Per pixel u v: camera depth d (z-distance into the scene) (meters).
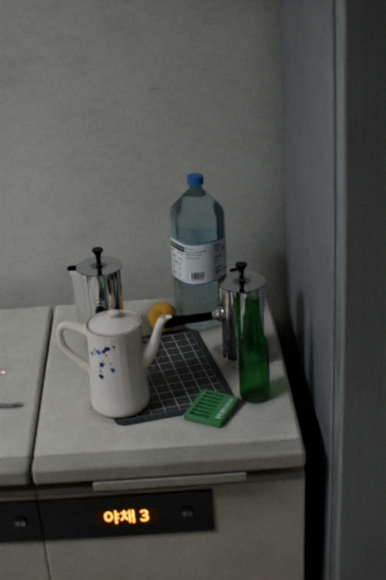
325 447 1.842
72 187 2.263
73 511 1.830
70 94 2.173
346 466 1.695
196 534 1.869
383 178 1.480
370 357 1.608
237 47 2.145
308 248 1.903
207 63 2.157
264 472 1.826
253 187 2.282
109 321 1.826
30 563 1.884
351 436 1.670
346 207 1.498
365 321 1.580
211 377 1.985
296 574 1.922
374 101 1.430
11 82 2.155
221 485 1.824
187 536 1.870
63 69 2.149
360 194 1.490
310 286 1.911
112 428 1.855
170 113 2.201
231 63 2.159
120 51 2.138
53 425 1.872
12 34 2.111
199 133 2.223
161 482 1.778
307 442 2.108
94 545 1.871
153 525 1.851
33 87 2.162
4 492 1.812
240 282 1.962
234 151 2.244
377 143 1.457
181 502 1.831
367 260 1.535
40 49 2.128
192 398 1.924
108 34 2.121
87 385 1.987
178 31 2.125
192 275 2.091
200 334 2.139
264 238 2.335
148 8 2.101
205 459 1.764
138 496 1.821
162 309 2.112
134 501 1.826
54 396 1.958
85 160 2.238
